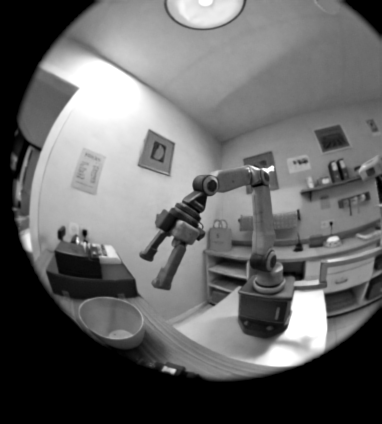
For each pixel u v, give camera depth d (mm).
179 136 1418
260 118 1704
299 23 384
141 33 486
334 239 719
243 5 165
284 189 1430
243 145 1999
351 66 521
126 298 225
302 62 783
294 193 1340
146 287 618
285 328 146
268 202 397
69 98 700
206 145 1871
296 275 943
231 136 2153
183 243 192
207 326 229
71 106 382
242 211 1670
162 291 708
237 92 1293
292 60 797
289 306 192
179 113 1486
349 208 864
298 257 748
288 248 1055
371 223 592
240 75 1071
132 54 663
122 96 814
